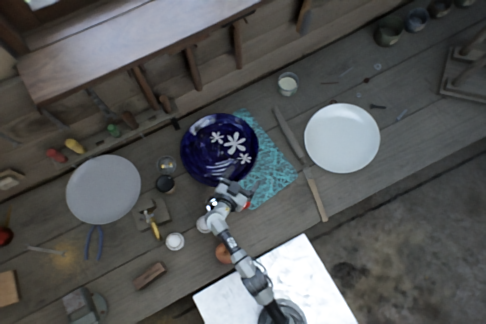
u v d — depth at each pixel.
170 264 1.564
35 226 1.598
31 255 1.574
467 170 2.490
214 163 1.639
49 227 1.597
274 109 1.680
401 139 1.677
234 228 1.594
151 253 1.573
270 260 1.655
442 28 1.787
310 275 1.642
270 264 1.651
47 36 1.015
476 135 1.679
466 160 2.504
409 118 1.697
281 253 1.661
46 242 1.585
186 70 1.340
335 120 1.680
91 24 1.019
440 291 2.334
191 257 1.570
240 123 1.669
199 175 1.621
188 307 2.311
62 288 1.547
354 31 1.792
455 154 2.512
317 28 1.543
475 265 2.366
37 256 1.573
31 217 1.606
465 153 2.514
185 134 1.652
